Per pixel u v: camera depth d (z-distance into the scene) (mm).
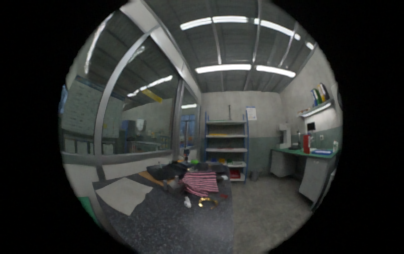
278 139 1720
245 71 3794
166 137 2571
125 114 3963
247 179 1690
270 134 1827
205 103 2513
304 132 908
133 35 1255
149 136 2906
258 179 1551
